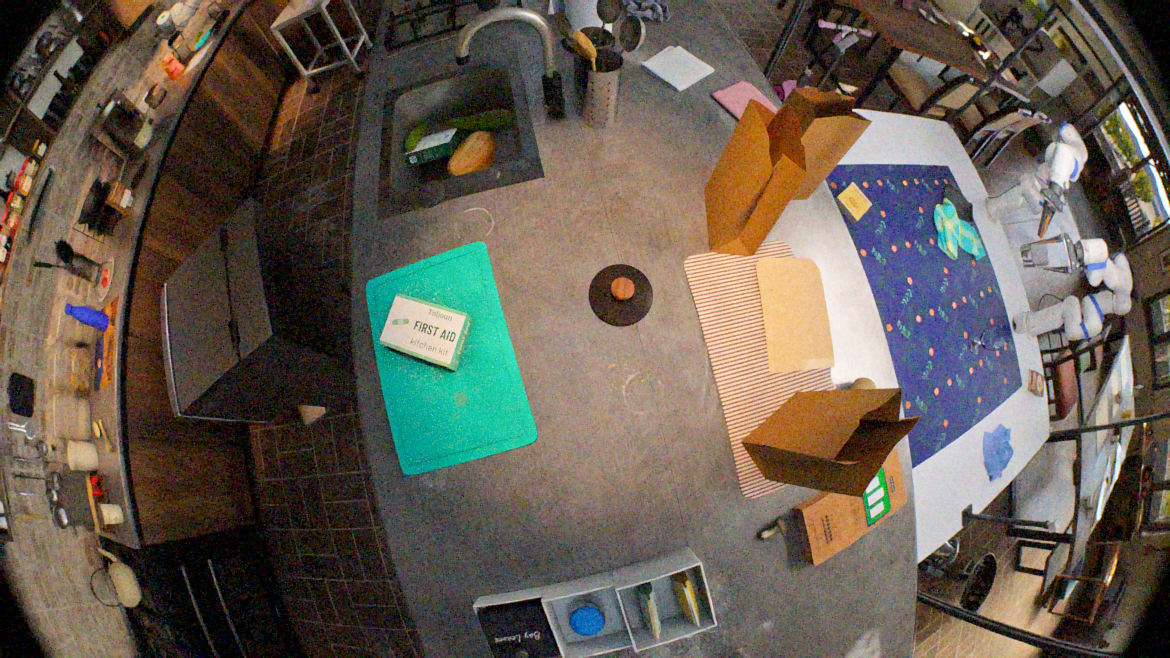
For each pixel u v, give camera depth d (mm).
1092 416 760
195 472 1049
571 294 729
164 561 671
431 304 668
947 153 1087
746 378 688
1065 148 376
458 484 651
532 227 760
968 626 1179
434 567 613
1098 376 1525
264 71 1722
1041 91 1739
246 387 933
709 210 746
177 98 1024
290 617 1304
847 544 580
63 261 555
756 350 700
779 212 581
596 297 713
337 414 1569
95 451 611
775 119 539
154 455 836
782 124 550
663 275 737
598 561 620
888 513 595
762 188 546
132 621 470
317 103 2022
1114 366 817
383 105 852
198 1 806
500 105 1001
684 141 811
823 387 682
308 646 1267
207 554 921
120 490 601
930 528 772
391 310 666
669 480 653
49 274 479
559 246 751
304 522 1443
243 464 1388
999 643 1052
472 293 719
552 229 759
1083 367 1106
